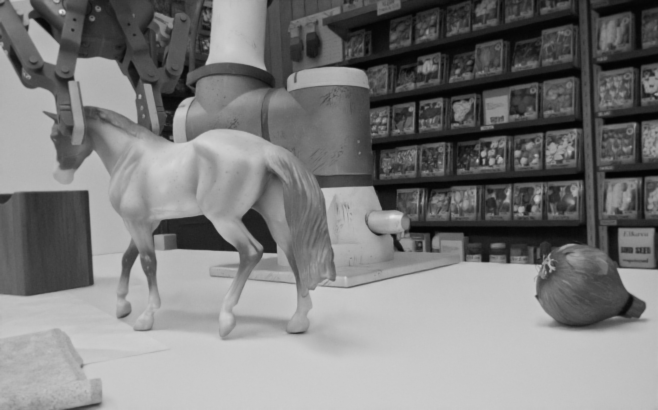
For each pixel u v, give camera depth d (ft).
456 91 11.377
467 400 0.799
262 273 2.019
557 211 9.786
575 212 9.633
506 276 1.873
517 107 10.174
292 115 2.115
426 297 1.576
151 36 3.538
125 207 1.309
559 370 0.908
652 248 8.736
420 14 11.444
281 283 1.952
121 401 0.862
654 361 0.930
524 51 10.331
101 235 3.389
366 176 2.146
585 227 9.946
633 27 9.173
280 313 1.453
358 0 12.456
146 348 1.163
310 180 1.131
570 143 9.677
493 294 1.573
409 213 11.666
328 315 1.403
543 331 1.153
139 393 0.894
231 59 2.278
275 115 2.137
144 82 1.420
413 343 1.110
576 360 0.955
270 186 1.222
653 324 1.166
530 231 10.562
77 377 0.954
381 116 12.084
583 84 9.774
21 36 1.311
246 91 2.249
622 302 1.163
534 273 1.908
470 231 11.321
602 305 1.128
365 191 2.128
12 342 1.096
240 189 1.176
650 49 8.768
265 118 2.150
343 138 2.086
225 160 1.168
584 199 9.915
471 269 2.071
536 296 1.207
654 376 0.859
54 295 1.911
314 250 1.091
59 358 1.055
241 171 1.168
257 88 2.277
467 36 10.657
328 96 2.076
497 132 10.879
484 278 1.854
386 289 1.734
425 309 1.419
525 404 0.774
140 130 1.345
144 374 0.992
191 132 2.248
